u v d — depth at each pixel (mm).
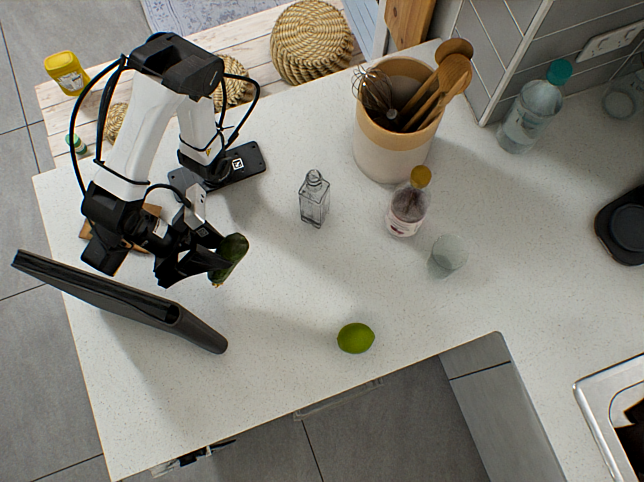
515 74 1144
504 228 1280
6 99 2336
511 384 1337
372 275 1252
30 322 2109
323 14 1443
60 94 1509
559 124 1344
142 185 954
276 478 1977
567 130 1340
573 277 1252
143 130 901
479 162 1319
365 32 2418
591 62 1229
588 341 1218
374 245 1269
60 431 2013
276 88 1516
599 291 1245
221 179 1273
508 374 1334
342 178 1308
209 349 1122
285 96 1360
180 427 1171
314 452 1999
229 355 1208
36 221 2206
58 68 1366
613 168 1317
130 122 902
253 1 2448
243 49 1544
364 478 1978
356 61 1537
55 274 899
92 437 2009
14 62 2378
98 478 1975
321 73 1442
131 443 1163
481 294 1242
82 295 1004
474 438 1854
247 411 1179
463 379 1736
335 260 1260
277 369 1201
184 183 1293
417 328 1223
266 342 1215
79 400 2040
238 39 1552
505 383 1376
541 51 1092
